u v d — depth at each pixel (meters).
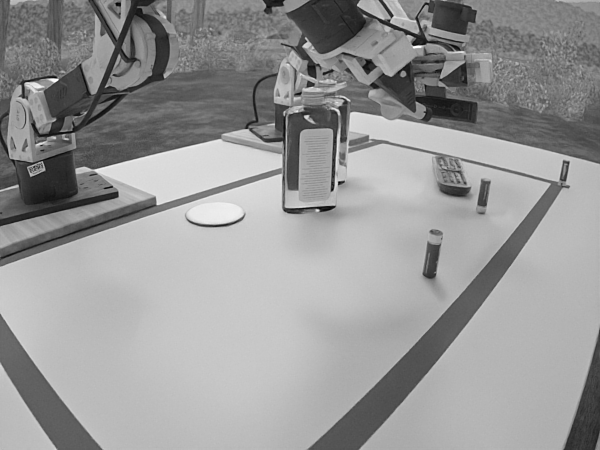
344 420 0.285
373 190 0.705
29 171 0.550
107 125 5.117
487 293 0.429
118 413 0.281
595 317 0.381
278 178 0.751
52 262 0.471
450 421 0.280
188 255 0.496
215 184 0.719
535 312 0.395
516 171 0.837
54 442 0.250
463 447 0.258
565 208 0.657
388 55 0.337
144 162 0.834
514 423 0.272
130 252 0.499
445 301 0.418
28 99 0.526
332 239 0.540
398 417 0.286
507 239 0.546
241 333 0.371
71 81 0.476
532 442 0.254
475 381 0.315
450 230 0.570
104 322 0.376
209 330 0.374
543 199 0.691
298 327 0.381
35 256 0.482
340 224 0.581
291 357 0.345
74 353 0.335
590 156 4.423
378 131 1.119
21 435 0.251
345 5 0.356
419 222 0.592
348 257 0.499
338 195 0.681
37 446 0.245
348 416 0.288
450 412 0.287
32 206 0.562
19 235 0.499
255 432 0.274
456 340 0.362
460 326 0.380
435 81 0.596
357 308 0.408
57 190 0.584
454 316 0.394
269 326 0.381
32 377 0.303
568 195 0.717
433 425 0.277
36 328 0.360
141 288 0.431
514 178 0.794
